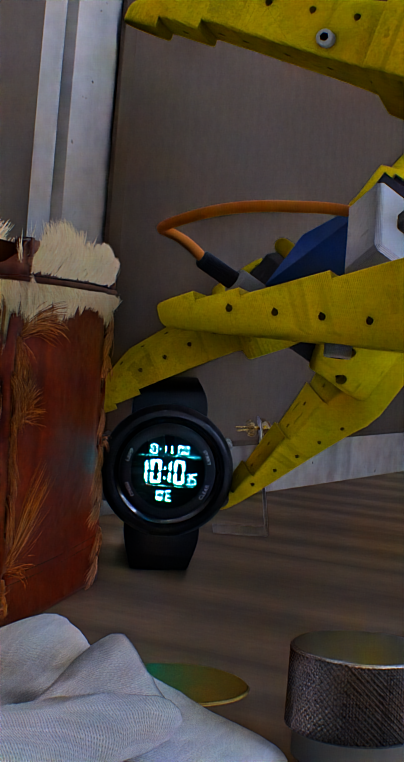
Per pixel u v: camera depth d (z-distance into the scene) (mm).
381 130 822
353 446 845
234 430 688
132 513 464
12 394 351
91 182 578
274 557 526
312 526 620
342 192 778
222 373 672
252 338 447
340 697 260
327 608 431
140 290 601
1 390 349
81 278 389
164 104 605
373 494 768
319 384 485
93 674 266
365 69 247
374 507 708
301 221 735
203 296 275
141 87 588
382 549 564
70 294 381
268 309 260
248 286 452
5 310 348
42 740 216
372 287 253
